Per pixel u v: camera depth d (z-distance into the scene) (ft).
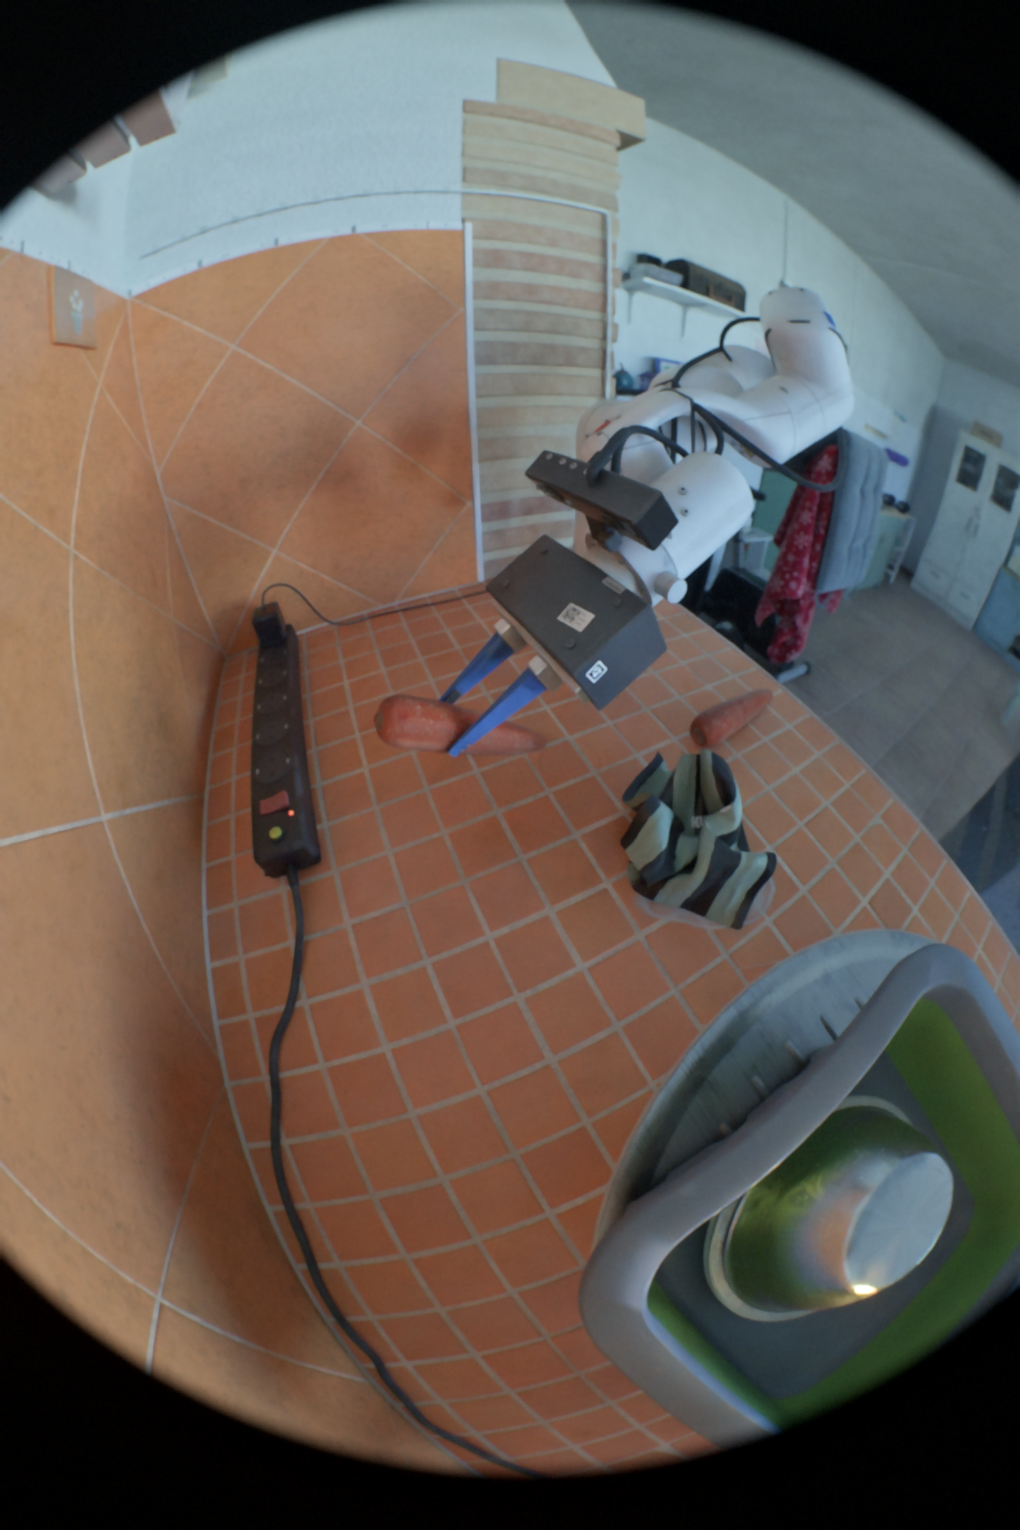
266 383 1.154
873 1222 0.186
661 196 2.552
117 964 0.514
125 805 0.757
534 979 0.925
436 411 1.584
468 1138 0.648
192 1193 0.294
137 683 0.948
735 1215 0.384
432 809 1.277
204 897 1.006
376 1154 0.599
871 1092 0.555
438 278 1.112
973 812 3.080
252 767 1.209
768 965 0.903
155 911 0.737
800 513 4.360
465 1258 0.422
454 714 1.042
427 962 0.951
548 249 1.148
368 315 1.134
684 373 1.080
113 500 0.810
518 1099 0.718
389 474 1.705
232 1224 0.306
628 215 2.822
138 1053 0.435
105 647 0.783
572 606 0.925
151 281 0.520
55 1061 0.227
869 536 4.585
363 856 1.155
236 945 0.924
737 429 0.996
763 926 0.984
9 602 0.382
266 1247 0.318
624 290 3.814
